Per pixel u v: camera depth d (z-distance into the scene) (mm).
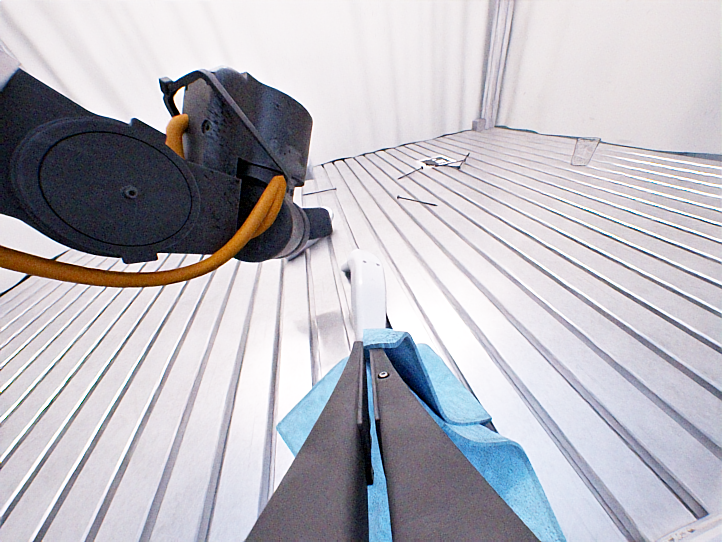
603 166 492
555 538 127
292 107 145
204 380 241
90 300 398
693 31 427
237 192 129
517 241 340
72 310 382
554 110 699
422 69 805
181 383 243
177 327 310
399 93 846
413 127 919
